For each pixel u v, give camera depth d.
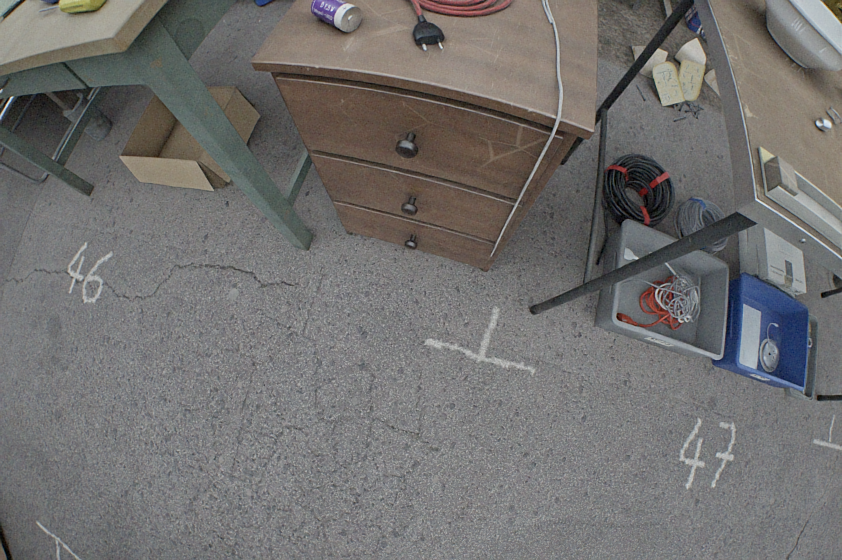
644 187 0.943
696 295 0.840
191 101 0.369
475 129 0.390
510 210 0.553
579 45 0.347
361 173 0.576
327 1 0.322
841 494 0.760
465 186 0.538
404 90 0.366
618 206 0.898
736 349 0.774
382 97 0.376
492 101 0.333
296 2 0.367
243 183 0.587
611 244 0.908
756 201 0.173
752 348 0.877
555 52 0.344
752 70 0.195
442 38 0.337
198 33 0.333
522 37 0.348
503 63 0.339
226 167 0.533
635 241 0.906
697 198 0.915
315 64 0.342
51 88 0.341
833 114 0.193
